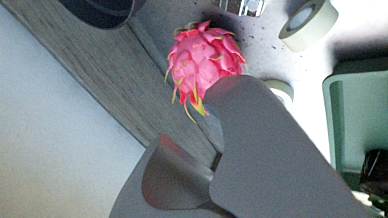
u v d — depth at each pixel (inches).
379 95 8.39
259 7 7.22
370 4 6.23
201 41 8.34
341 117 10.42
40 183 10.58
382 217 9.28
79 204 12.43
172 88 16.80
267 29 8.95
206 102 3.40
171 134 16.80
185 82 9.20
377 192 10.13
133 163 15.88
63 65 10.23
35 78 10.20
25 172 9.98
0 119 9.05
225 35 9.35
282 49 9.38
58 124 11.34
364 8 6.39
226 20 9.60
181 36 9.28
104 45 11.75
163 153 3.81
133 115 13.77
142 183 2.84
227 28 9.92
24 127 9.90
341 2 6.59
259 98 2.07
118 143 14.75
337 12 6.03
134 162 15.95
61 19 9.64
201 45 8.47
